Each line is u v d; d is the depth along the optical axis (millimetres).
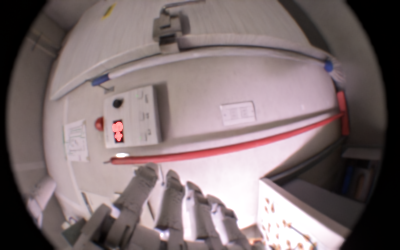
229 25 333
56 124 398
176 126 387
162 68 407
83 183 366
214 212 64
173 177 82
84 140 385
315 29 349
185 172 373
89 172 372
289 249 95
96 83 300
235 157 375
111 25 351
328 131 372
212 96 394
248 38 352
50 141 388
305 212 117
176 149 380
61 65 348
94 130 390
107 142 341
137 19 346
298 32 338
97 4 409
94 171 373
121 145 340
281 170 366
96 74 386
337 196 95
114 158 302
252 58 407
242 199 359
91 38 350
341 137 340
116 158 302
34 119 293
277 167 367
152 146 382
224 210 65
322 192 156
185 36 332
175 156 301
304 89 394
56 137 390
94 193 362
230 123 380
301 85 396
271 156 372
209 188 366
